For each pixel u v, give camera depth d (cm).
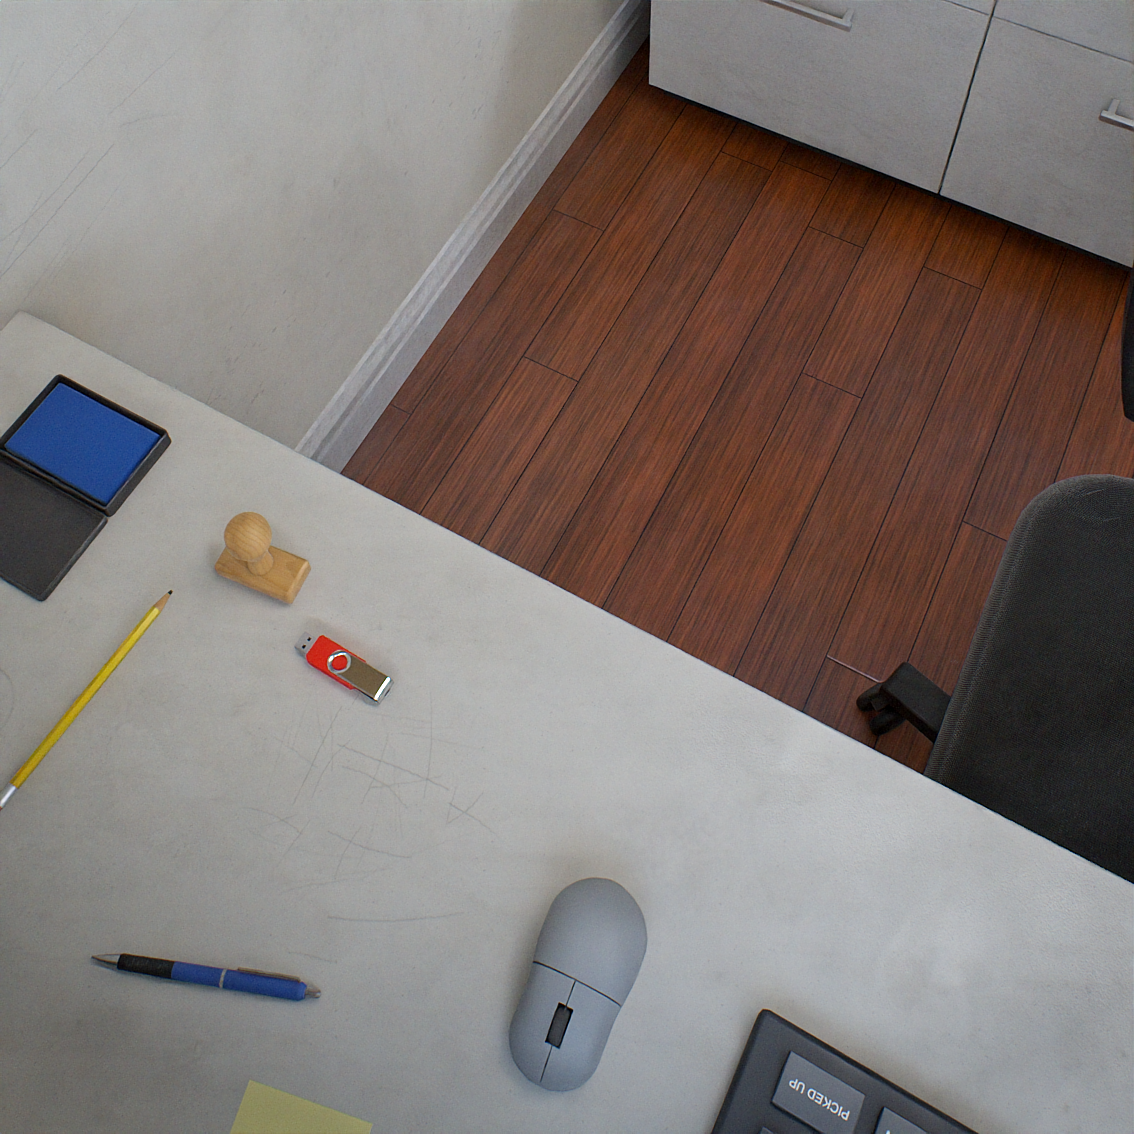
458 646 94.2
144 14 119.7
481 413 196.5
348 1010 80.8
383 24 158.8
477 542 184.3
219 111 135.4
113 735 90.8
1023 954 82.2
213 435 104.6
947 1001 80.7
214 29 129.7
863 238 215.0
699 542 183.9
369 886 84.9
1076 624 121.7
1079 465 190.3
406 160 177.4
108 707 91.9
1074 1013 80.2
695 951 82.5
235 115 138.1
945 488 188.3
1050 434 193.3
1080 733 115.6
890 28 190.7
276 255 156.0
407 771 89.1
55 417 104.1
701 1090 78.1
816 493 188.1
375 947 82.8
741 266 212.0
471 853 86.0
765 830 86.7
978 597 178.7
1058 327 204.3
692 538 184.3
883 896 84.2
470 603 96.1
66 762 89.8
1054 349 202.0
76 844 86.7
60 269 122.1
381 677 91.9
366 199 171.2
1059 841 110.2
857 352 202.1
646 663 93.3
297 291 163.6
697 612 177.9
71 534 99.4
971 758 114.5
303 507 100.8
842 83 203.0
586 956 79.0
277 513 100.5
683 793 88.1
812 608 178.1
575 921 80.2
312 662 92.6
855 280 210.1
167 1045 79.8
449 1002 81.0
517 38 195.4
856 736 168.0
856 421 195.0
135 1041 80.0
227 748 90.2
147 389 107.2
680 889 84.6
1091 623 121.8
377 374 191.1
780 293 208.7
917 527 184.8
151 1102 78.1
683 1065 78.9
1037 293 208.2
